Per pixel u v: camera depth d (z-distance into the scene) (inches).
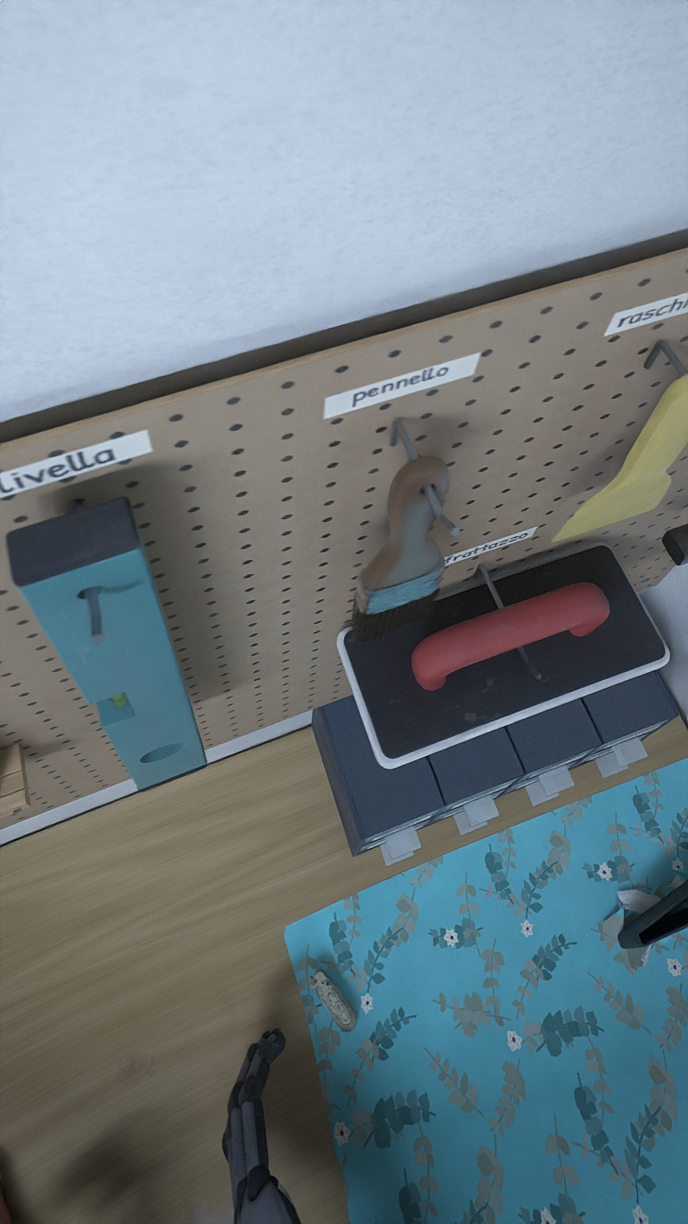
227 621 25.87
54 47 10.57
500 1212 36.32
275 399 16.87
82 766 32.73
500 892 41.05
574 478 26.08
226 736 36.72
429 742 27.86
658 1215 36.56
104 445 16.12
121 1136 37.05
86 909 40.52
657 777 43.62
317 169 13.64
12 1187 36.56
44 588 15.69
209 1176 36.58
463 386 19.06
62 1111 37.39
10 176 11.84
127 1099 37.51
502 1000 39.13
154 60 11.15
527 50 13.15
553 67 13.62
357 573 26.42
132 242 13.57
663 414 19.95
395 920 40.42
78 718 28.18
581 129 15.01
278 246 14.79
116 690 20.53
